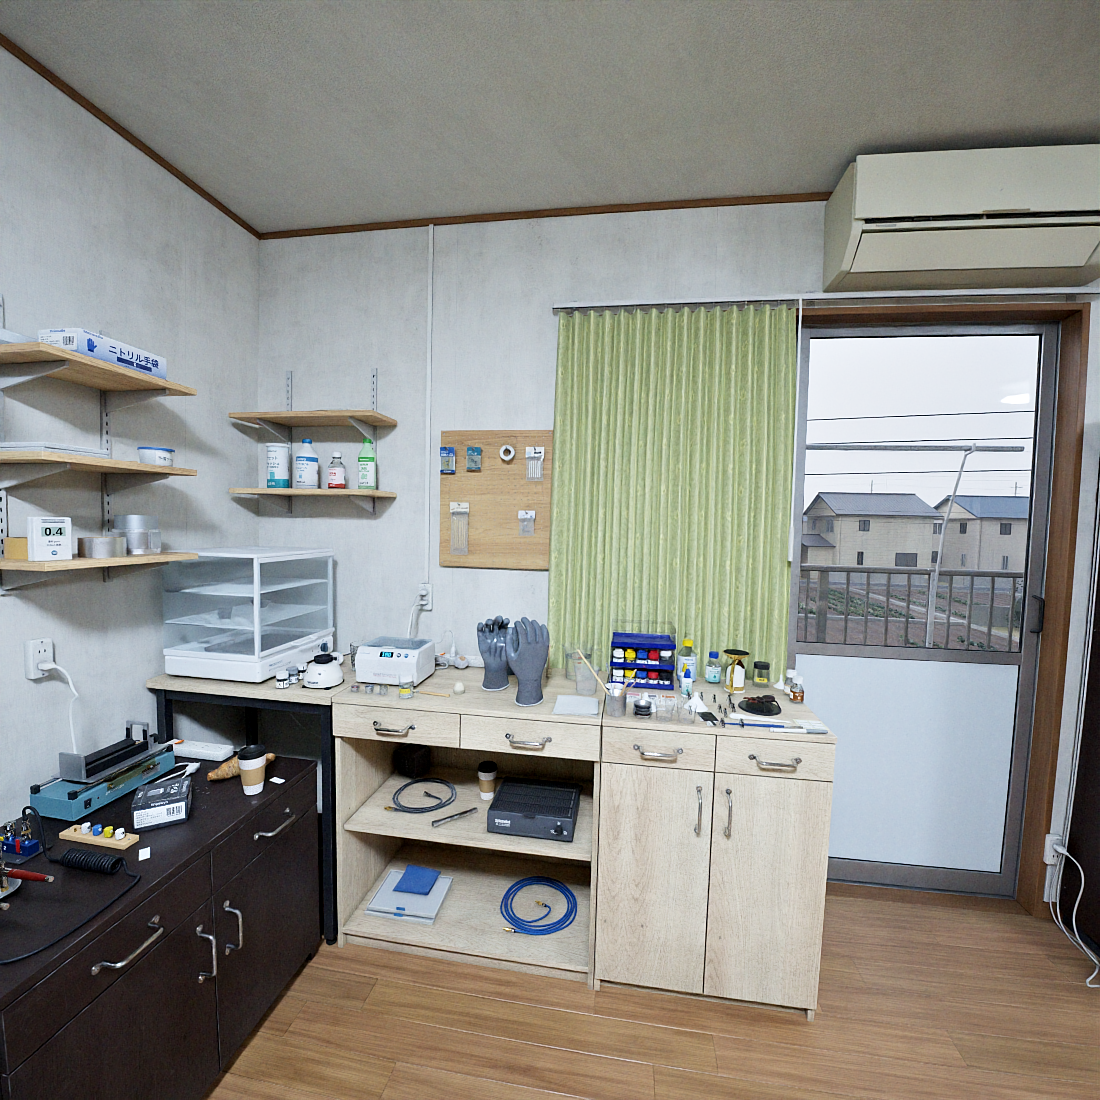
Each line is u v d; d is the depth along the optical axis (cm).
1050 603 163.9
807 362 175.8
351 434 194.1
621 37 112.3
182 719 168.9
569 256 178.1
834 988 138.7
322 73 122.9
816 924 125.8
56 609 129.6
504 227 181.2
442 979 139.8
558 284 179.2
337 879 148.1
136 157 145.5
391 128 141.0
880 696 178.4
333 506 196.7
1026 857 168.9
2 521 116.4
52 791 112.2
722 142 143.5
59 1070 75.7
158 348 155.9
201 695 153.0
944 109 128.2
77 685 135.2
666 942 132.0
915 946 153.1
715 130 139.1
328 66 120.9
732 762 127.1
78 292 131.9
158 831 107.7
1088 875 152.3
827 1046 122.4
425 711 139.3
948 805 176.5
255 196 172.2
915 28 107.0
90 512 137.5
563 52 116.4
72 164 128.5
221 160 154.2
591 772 177.2
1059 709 160.2
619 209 173.6
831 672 180.6
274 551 162.5
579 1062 118.2
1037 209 134.1
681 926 131.1
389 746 176.5
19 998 70.5
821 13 104.9
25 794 123.0
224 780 130.0
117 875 93.8
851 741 180.6
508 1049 120.9
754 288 169.2
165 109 133.9
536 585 185.8
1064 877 161.0
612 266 176.0
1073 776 158.0
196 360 170.0
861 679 179.1
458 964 144.8
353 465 194.5
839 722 181.0
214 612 171.2
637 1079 114.6
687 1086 113.2
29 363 112.4
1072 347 157.4
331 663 153.3
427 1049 120.3
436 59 118.8
